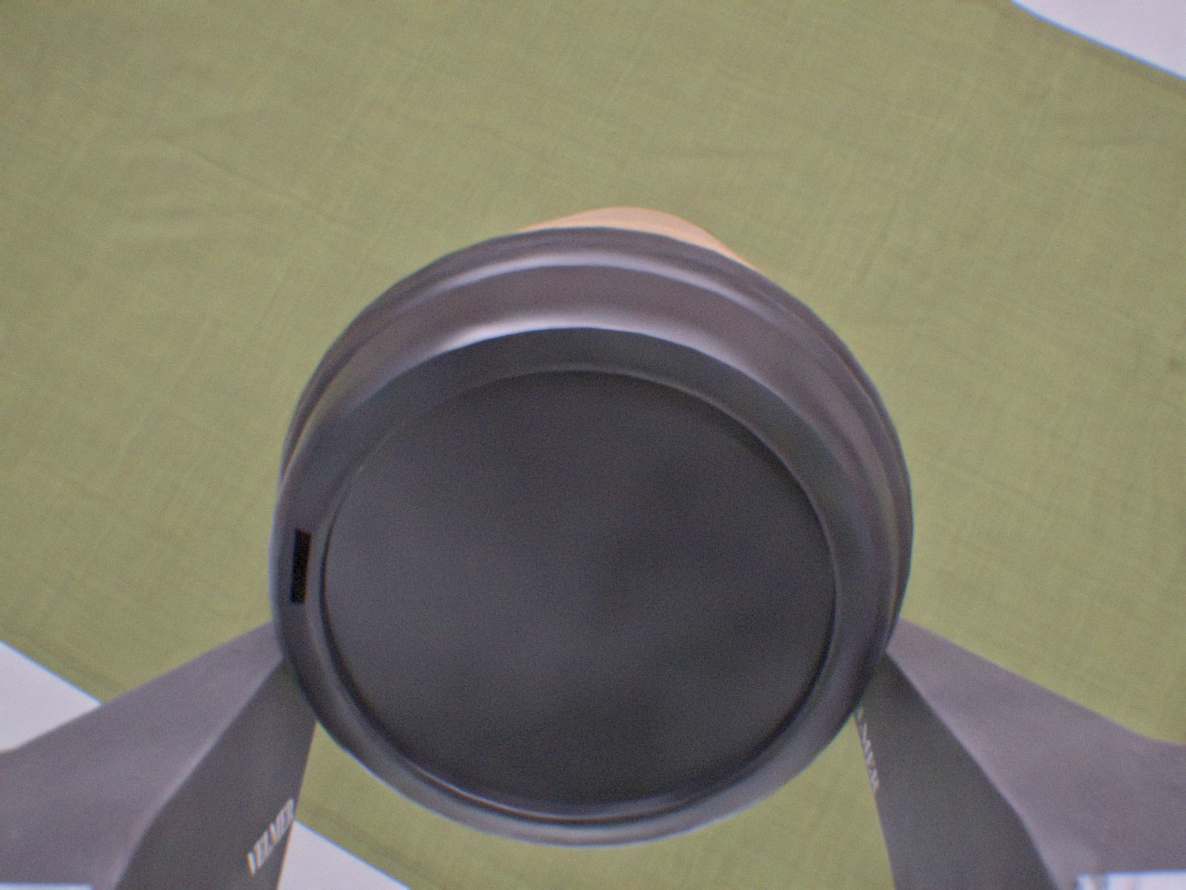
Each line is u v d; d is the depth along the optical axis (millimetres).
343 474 87
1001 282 449
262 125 486
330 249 471
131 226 480
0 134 494
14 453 462
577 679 98
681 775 102
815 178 465
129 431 460
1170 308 442
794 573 93
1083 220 453
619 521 91
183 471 455
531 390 86
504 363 83
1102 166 458
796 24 481
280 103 489
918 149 459
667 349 83
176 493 453
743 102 475
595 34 487
